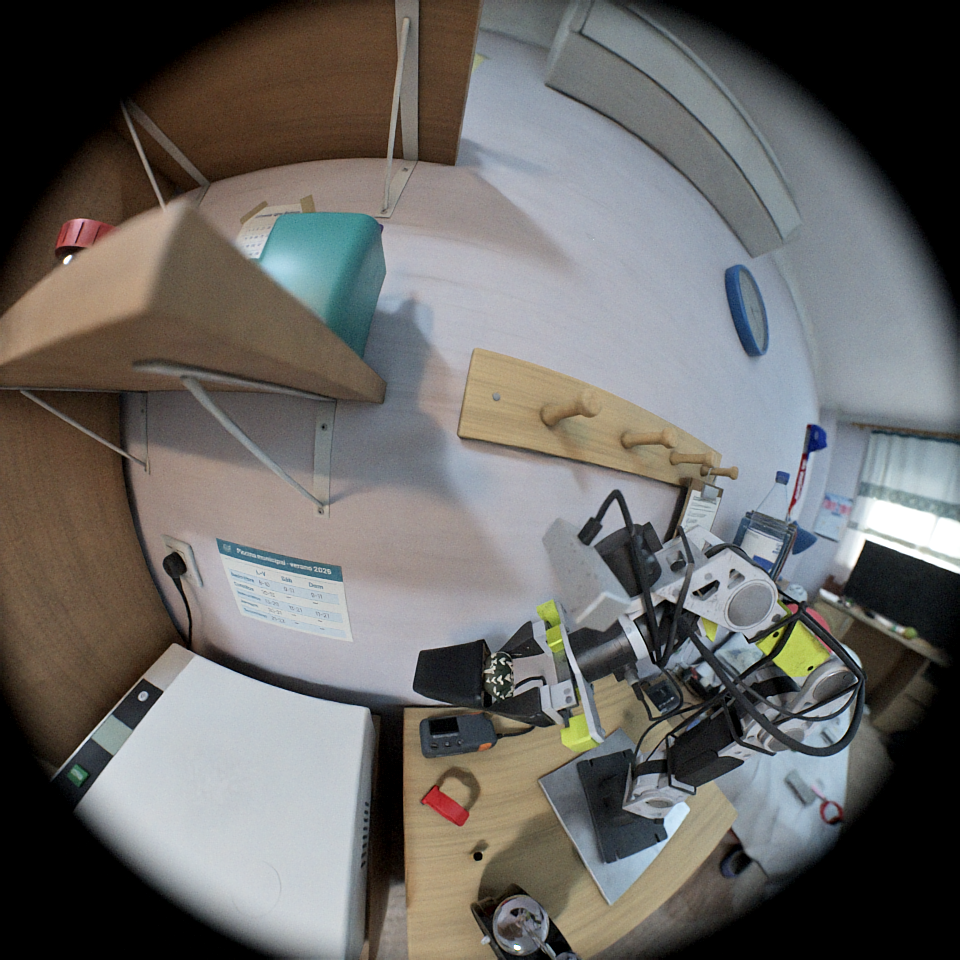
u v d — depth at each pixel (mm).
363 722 204
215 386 113
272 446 197
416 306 191
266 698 174
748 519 316
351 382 115
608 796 125
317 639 262
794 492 621
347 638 267
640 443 222
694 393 274
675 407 271
